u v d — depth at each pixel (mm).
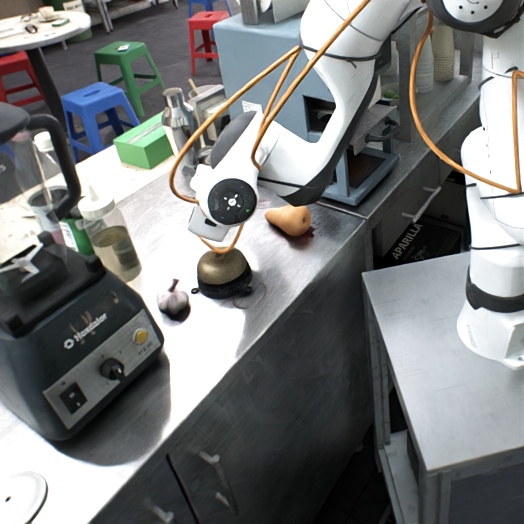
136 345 791
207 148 1281
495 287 864
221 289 950
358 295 1208
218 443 861
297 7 1126
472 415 845
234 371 841
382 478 1519
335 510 1455
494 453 793
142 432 747
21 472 703
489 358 934
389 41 1135
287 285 979
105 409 783
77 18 3294
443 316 1024
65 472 705
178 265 1047
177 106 1244
